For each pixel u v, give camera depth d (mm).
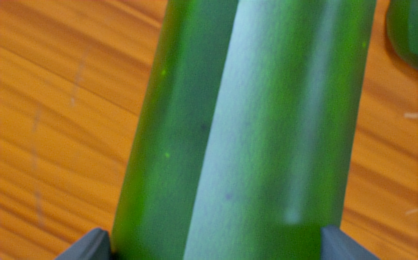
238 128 140
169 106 147
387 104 361
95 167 370
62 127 366
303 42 142
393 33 327
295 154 142
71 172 371
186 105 144
